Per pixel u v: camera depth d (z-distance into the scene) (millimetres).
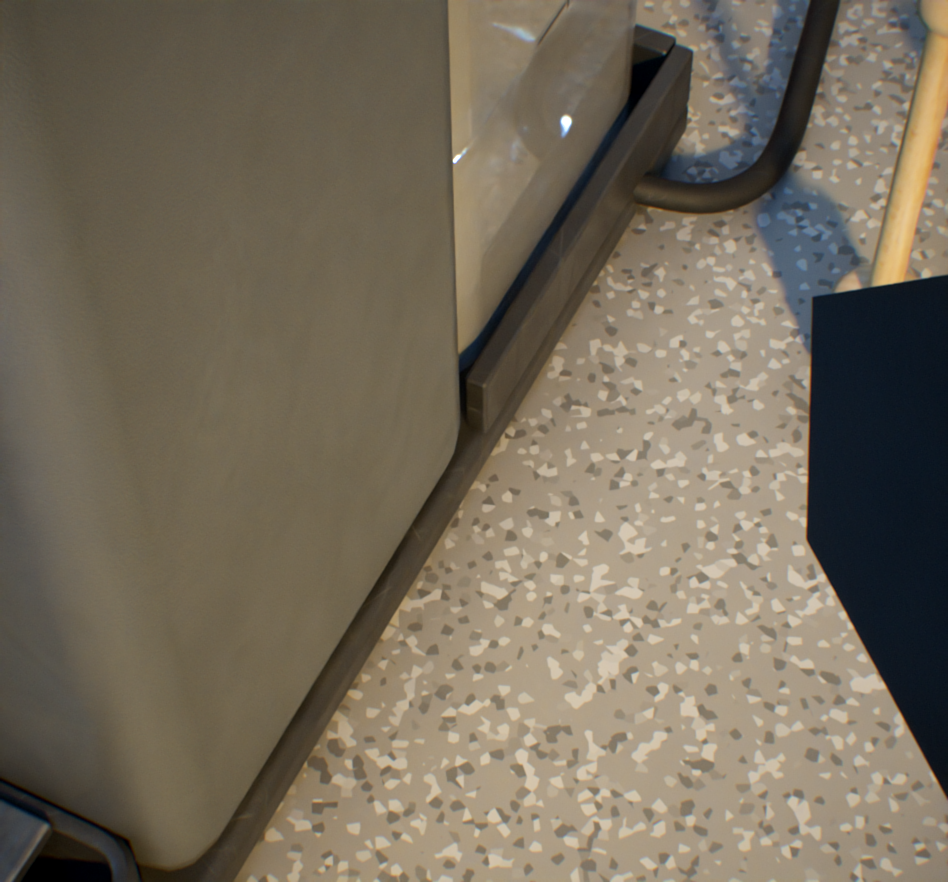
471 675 413
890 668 76
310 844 392
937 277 68
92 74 233
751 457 442
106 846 353
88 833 355
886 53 511
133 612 301
